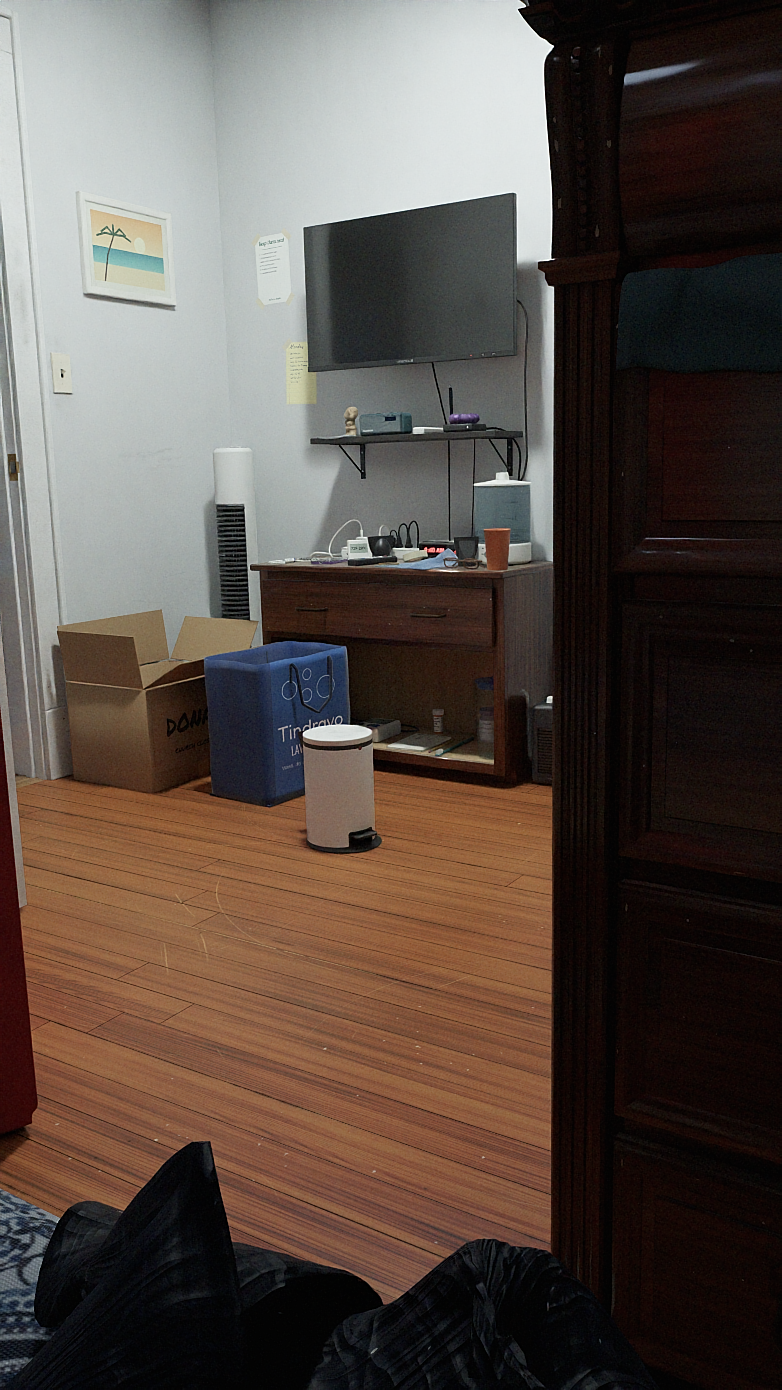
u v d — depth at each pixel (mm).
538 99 3227
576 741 928
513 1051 1791
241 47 3727
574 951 964
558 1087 996
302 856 2725
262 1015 1930
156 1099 1678
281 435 3921
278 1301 341
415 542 3708
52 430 3381
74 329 3416
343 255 3462
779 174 761
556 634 919
